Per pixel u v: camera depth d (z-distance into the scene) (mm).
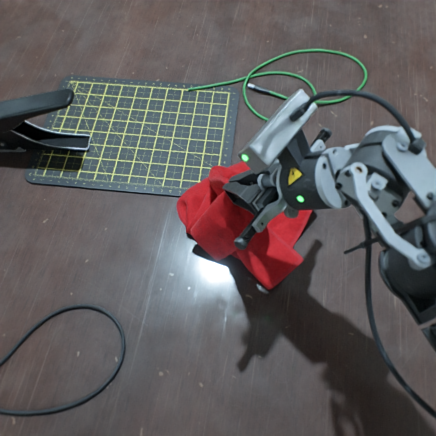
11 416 512
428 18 831
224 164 675
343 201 419
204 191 646
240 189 498
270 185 455
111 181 664
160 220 633
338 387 520
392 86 749
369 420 502
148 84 759
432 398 512
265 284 575
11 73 783
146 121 719
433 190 340
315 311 564
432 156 677
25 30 838
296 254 601
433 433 494
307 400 514
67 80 768
